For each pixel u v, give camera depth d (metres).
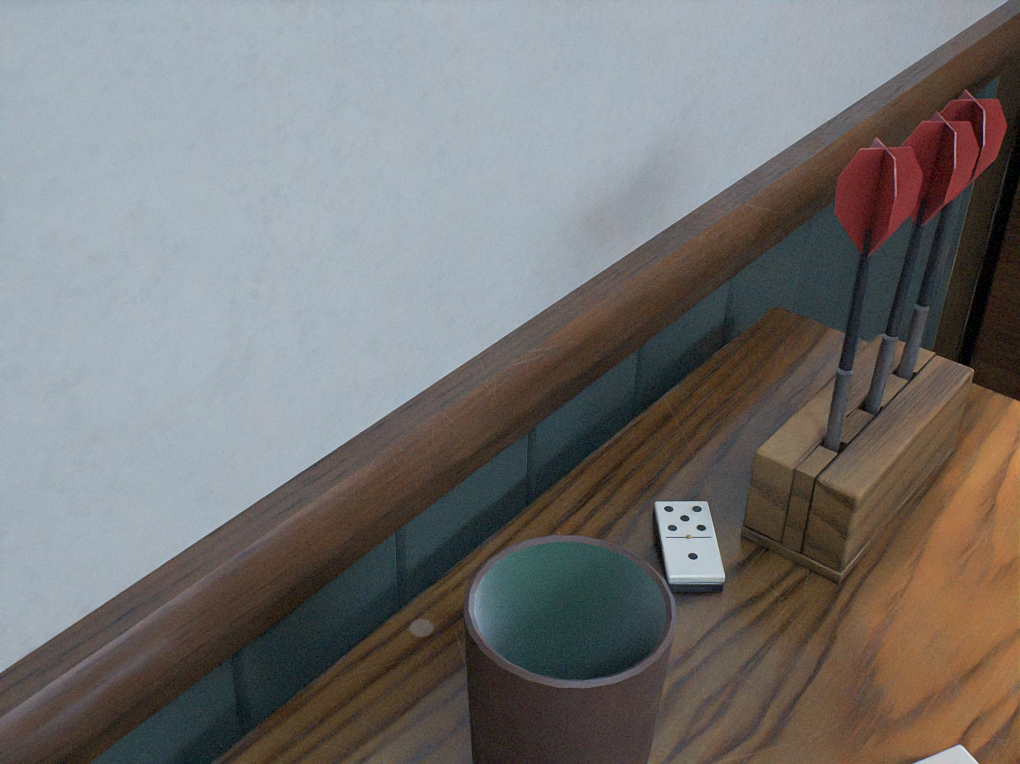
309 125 0.444
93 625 0.443
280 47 0.420
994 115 0.551
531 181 0.563
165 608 0.452
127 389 0.423
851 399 0.611
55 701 0.422
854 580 0.584
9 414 0.389
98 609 0.449
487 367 0.572
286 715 0.515
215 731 0.531
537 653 0.501
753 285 0.799
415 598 0.570
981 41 0.912
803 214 0.789
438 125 0.499
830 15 0.741
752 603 0.571
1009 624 0.564
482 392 0.561
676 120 0.645
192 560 0.470
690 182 0.681
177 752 0.516
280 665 0.550
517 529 0.607
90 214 0.385
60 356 0.396
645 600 0.468
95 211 0.386
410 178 0.497
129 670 0.443
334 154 0.459
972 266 1.226
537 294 0.602
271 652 0.542
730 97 0.681
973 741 0.512
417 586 0.615
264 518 0.489
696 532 0.593
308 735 0.507
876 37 0.806
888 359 0.588
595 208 0.615
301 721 0.513
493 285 0.570
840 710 0.523
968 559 0.597
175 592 0.456
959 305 1.241
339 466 0.515
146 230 0.404
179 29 0.386
